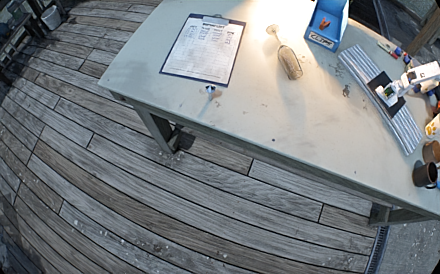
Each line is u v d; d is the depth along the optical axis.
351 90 0.700
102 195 1.379
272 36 0.776
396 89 0.571
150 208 1.364
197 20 0.794
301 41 0.774
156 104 0.664
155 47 0.748
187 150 1.509
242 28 0.780
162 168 1.462
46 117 1.589
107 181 1.417
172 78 0.698
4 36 1.430
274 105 0.668
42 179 1.390
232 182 1.437
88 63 1.791
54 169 1.427
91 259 1.204
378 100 0.641
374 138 0.635
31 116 1.593
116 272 1.187
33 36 2.030
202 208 1.374
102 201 1.364
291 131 0.639
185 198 1.397
